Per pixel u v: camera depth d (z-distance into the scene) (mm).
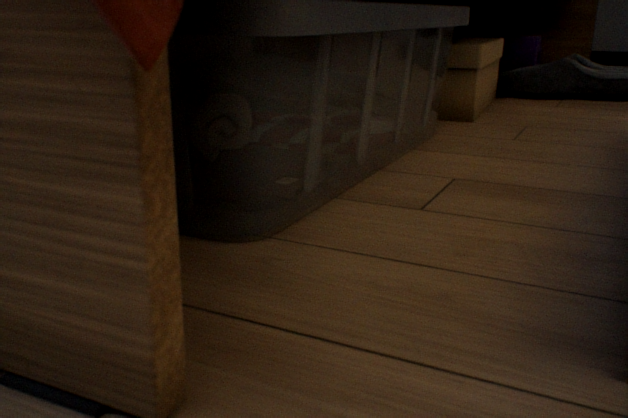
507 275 417
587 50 1865
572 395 287
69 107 231
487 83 1118
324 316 357
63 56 225
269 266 427
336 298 380
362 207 560
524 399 283
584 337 338
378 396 284
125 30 174
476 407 277
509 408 277
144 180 226
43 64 231
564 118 1049
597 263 439
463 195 600
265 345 326
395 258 443
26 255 264
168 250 244
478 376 301
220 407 275
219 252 452
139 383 254
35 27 227
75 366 269
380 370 304
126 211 232
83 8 215
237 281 403
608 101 1258
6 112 246
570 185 638
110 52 215
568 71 1260
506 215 541
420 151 792
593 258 448
